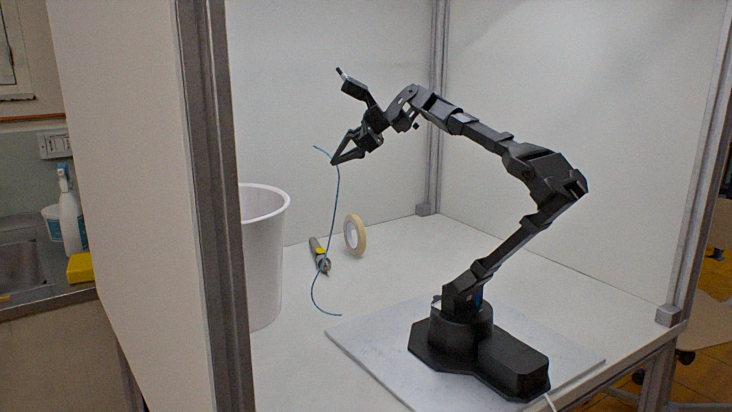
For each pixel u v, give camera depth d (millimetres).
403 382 965
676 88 1135
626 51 1209
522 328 1139
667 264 1220
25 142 1735
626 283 1312
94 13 665
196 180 460
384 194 1729
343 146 1046
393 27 1578
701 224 1105
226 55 446
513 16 1445
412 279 1371
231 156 472
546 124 1421
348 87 1007
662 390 1258
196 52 431
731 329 1851
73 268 1412
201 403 564
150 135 535
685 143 1140
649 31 1160
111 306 1091
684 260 1155
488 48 1536
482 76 1574
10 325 1328
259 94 1392
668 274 1222
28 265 1693
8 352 1342
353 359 1045
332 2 1443
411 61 1649
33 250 1679
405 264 1455
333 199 1618
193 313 521
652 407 1261
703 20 1070
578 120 1340
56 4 948
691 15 1086
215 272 493
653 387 1250
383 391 956
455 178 1748
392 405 921
